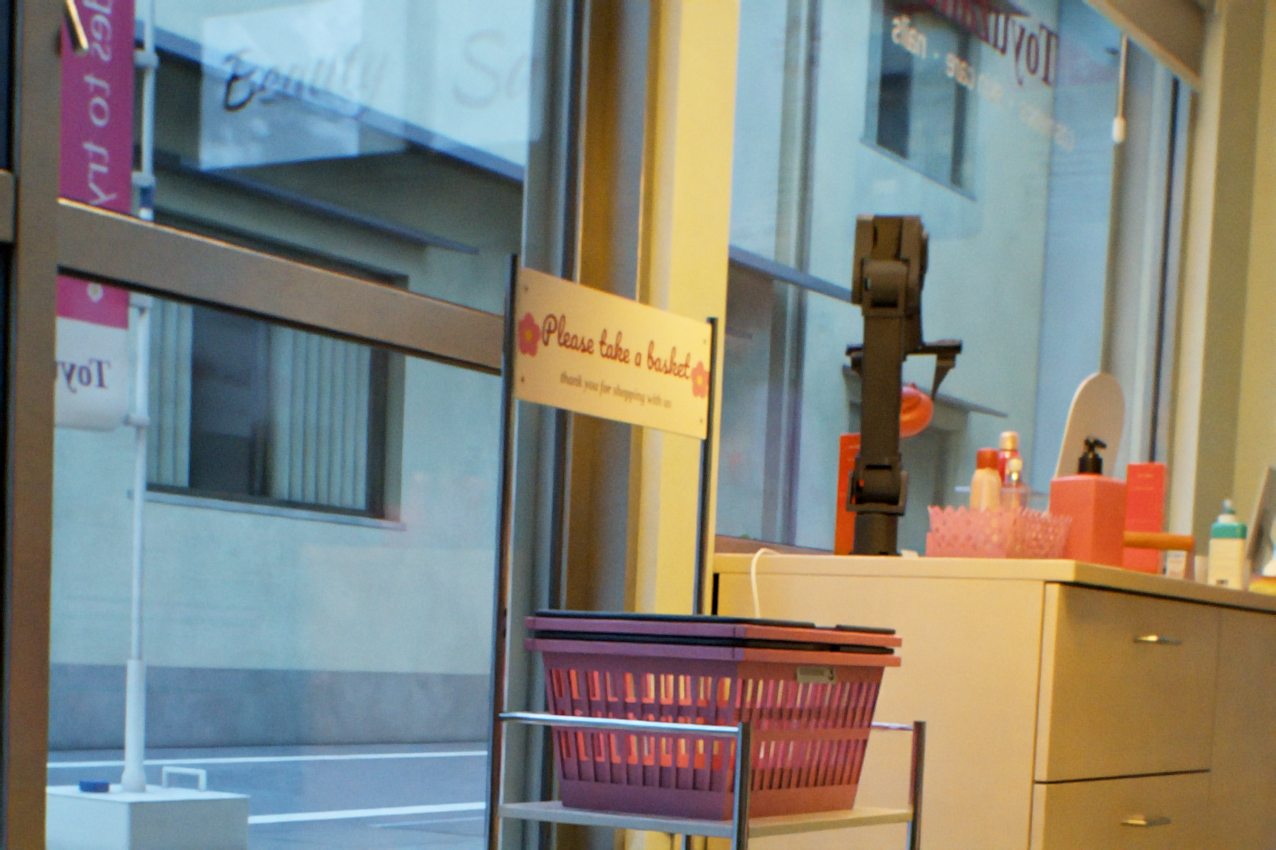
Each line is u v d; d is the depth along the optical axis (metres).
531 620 2.250
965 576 2.842
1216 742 3.426
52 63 2.000
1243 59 4.895
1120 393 3.734
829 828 2.281
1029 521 2.895
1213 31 4.772
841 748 2.385
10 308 1.991
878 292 2.911
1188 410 4.843
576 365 2.322
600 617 2.210
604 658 2.224
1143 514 3.508
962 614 2.847
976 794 2.850
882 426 2.967
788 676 2.242
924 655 2.877
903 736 2.899
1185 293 4.833
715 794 2.185
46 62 1.993
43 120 1.996
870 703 2.435
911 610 2.883
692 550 2.978
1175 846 3.289
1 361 1.992
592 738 2.252
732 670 2.150
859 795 2.936
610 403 2.385
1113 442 3.767
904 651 2.892
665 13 2.852
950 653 2.858
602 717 2.238
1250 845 3.642
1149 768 3.153
